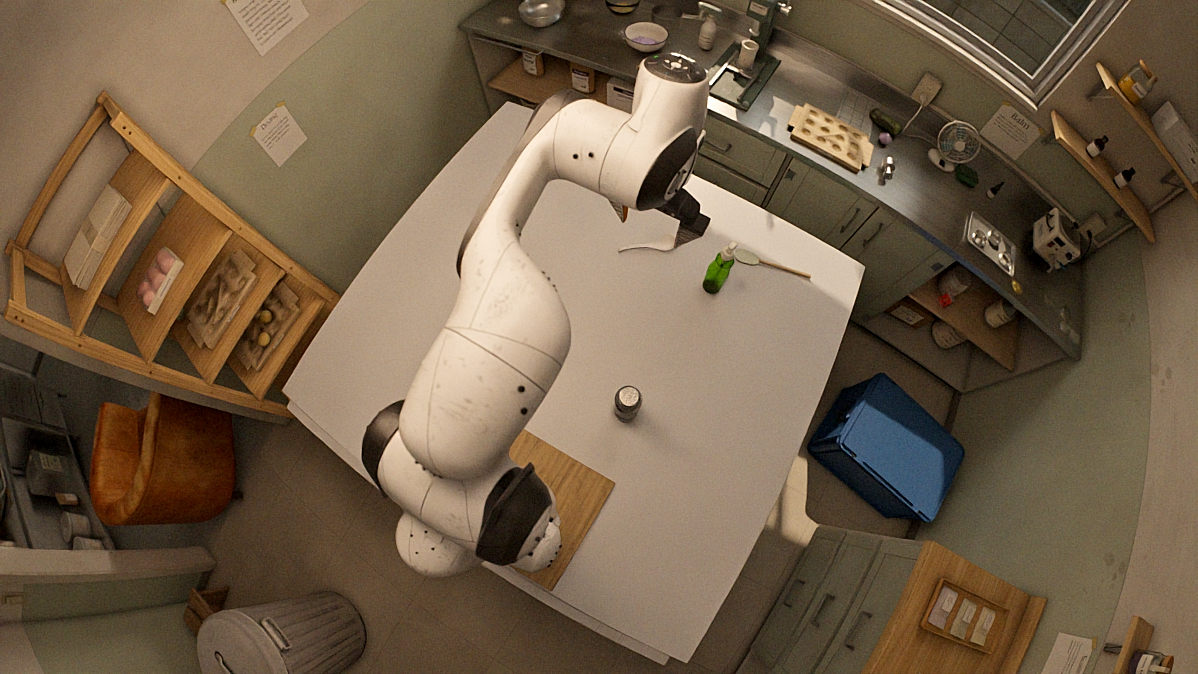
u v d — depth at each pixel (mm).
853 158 1278
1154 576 434
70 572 650
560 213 1287
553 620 1598
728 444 1084
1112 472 753
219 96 828
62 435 1495
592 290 1209
